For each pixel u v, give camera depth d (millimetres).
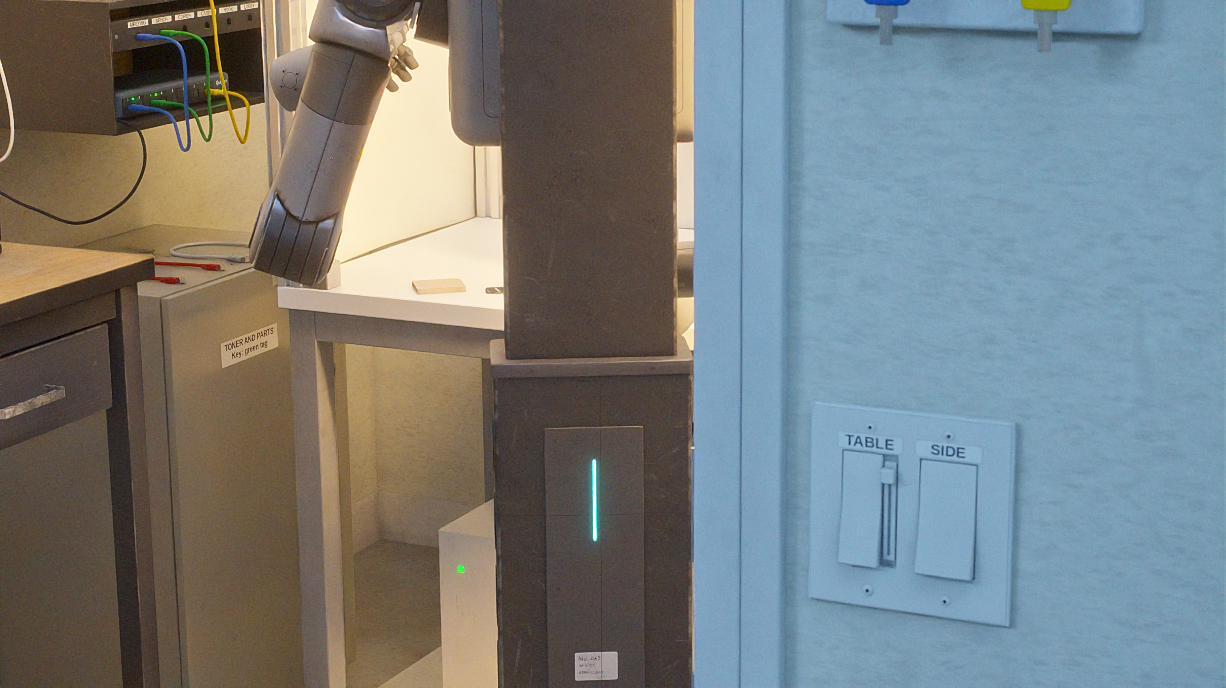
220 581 3736
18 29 3559
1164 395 1251
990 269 1277
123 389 3343
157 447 3607
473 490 4830
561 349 2460
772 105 1297
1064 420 1278
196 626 3686
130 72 4013
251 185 4400
